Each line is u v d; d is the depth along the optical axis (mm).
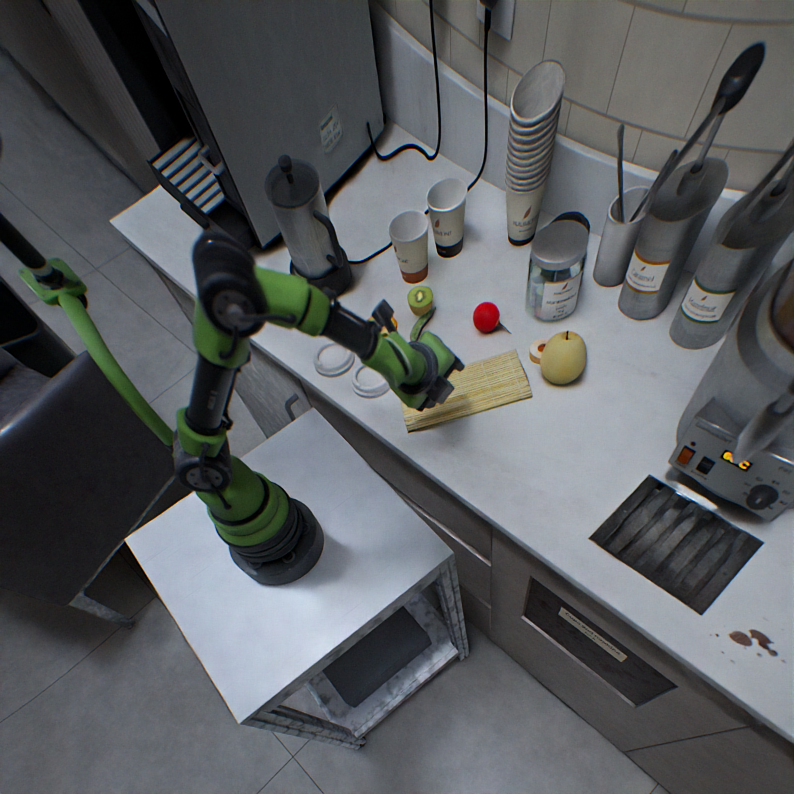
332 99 1071
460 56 1036
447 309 985
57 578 1516
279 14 983
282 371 1104
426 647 1518
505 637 1413
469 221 1069
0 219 733
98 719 1750
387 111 1198
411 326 981
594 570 741
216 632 899
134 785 1645
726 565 717
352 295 1037
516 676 1609
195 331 518
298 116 1039
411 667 1513
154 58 1129
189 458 648
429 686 1634
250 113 988
